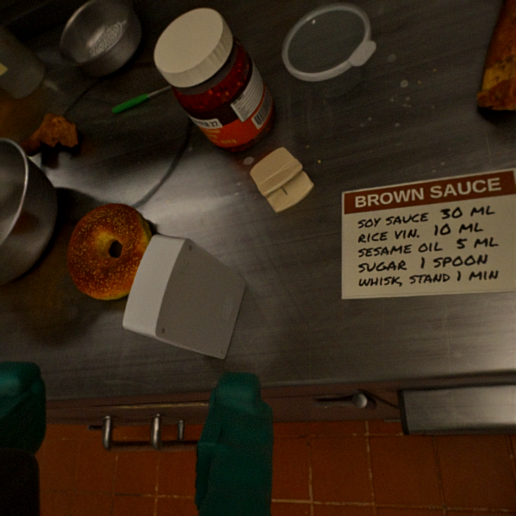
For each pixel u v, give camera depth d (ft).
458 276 1.022
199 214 1.403
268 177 1.260
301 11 1.534
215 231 1.354
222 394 0.487
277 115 1.415
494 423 1.095
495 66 1.080
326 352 1.091
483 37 1.216
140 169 1.584
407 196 1.138
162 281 0.935
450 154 1.138
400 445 3.522
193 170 1.479
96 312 1.434
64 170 1.760
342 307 1.113
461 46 1.233
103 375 1.339
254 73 1.250
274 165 1.284
